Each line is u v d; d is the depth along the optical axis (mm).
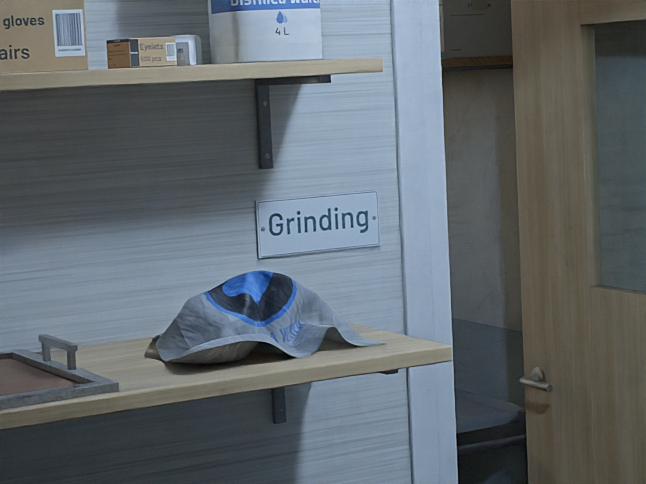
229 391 2058
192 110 2432
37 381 2085
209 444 2483
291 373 2100
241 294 2237
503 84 4374
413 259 2626
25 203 2315
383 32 2583
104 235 2377
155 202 2413
